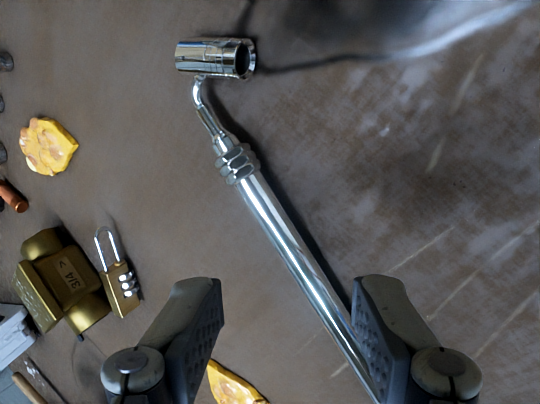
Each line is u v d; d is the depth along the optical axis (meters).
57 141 0.241
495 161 0.115
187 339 0.068
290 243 0.155
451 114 0.118
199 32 0.159
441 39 0.110
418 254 0.142
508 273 0.125
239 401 0.235
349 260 0.161
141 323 0.279
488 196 0.120
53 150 0.243
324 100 0.141
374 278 0.087
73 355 0.405
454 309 0.141
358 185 0.146
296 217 0.168
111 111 0.210
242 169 0.152
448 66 0.113
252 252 0.189
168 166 0.200
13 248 0.387
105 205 0.246
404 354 0.058
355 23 0.122
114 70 0.197
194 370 0.069
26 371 0.592
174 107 0.183
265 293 0.195
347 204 0.152
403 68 0.121
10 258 0.406
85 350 0.375
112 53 0.193
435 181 0.129
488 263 0.128
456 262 0.135
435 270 0.141
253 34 0.146
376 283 0.084
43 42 0.224
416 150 0.129
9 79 0.265
